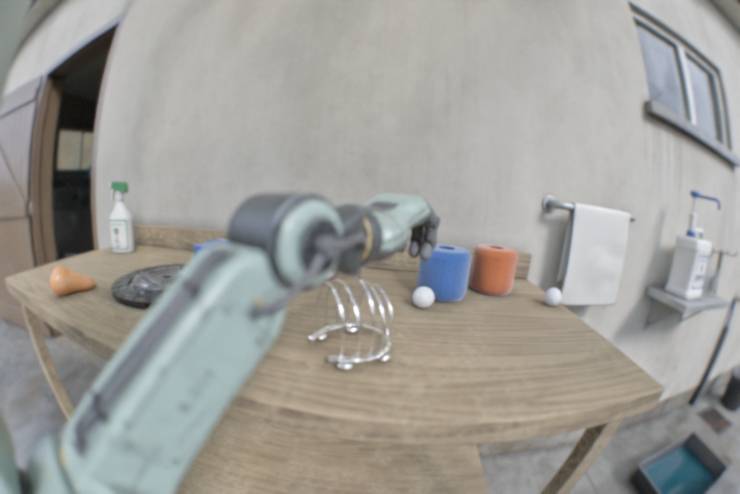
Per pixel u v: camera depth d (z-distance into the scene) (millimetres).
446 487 686
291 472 725
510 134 753
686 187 684
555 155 748
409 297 615
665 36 573
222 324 144
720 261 639
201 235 859
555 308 560
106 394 100
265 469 717
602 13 596
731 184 616
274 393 281
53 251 1257
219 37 759
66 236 2776
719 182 636
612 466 716
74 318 316
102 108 844
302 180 836
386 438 260
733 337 748
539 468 853
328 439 904
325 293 608
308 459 795
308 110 793
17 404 510
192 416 125
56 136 2535
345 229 228
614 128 699
